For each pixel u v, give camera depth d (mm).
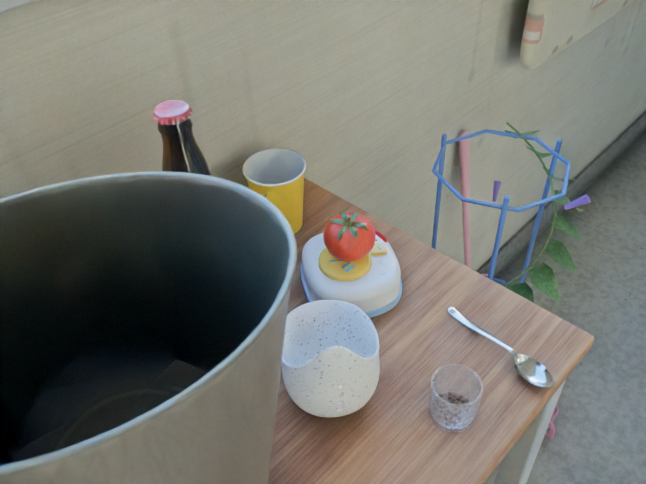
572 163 1885
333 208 846
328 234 685
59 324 466
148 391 504
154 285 469
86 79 608
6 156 584
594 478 1337
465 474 560
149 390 505
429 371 644
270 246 391
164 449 301
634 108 2116
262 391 353
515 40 1240
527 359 641
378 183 1102
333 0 810
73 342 481
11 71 552
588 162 2005
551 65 1429
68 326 471
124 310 481
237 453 360
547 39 1168
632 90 2001
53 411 484
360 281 687
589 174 2033
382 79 969
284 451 585
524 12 1214
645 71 2012
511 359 650
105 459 281
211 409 308
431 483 556
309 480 562
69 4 563
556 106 1571
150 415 275
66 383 488
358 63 907
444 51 1065
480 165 1391
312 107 876
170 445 302
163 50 657
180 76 688
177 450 309
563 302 1705
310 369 534
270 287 408
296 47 799
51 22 558
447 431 593
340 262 700
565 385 1511
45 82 579
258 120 809
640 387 1497
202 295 468
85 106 620
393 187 1148
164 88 679
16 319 442
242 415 341
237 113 776
